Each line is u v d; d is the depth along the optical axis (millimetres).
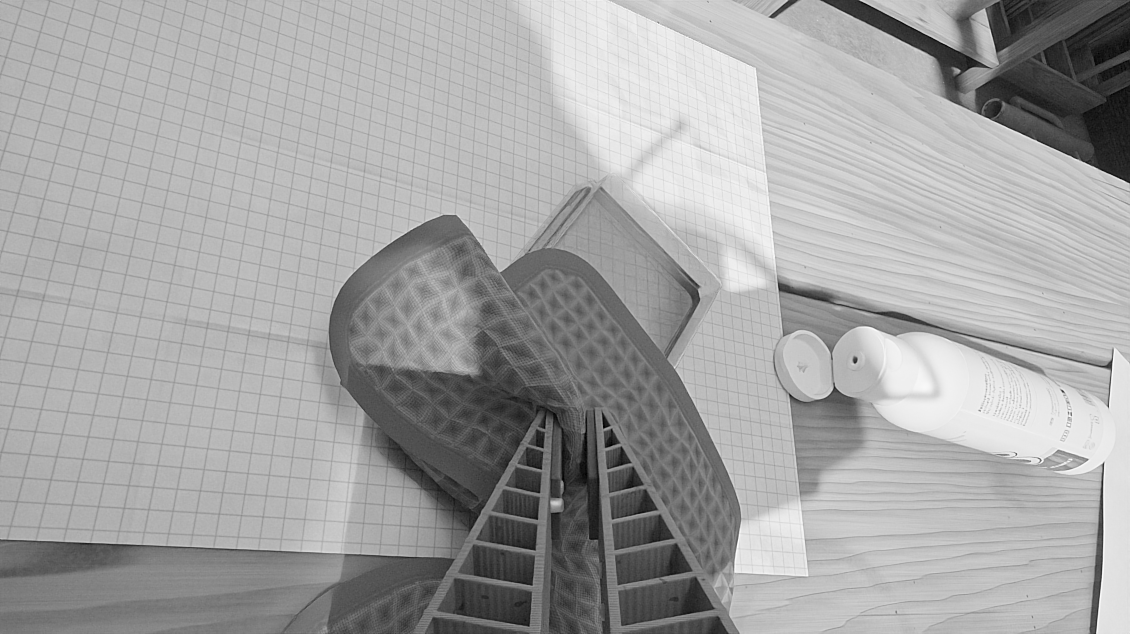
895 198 398
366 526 211
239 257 216
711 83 349
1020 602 347
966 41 2149
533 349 188
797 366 317
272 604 194
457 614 130
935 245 404
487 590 127
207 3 235
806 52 398
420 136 259
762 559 278
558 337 231
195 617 185
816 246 352
